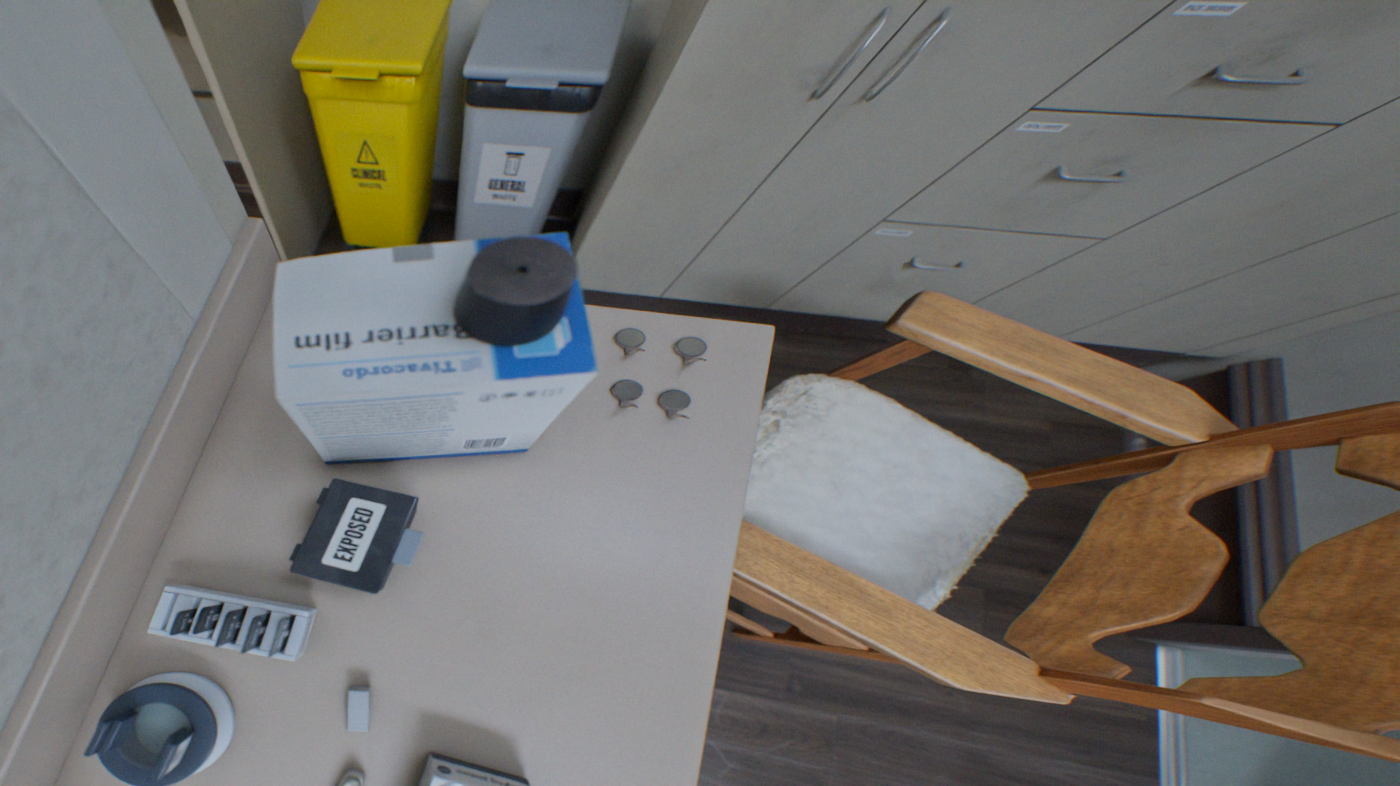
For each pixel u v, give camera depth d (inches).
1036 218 30.18
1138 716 36.67
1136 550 22.37
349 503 9.74
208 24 28.71
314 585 11.02
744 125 28.04
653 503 10.80
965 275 35.43
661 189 33.22
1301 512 32.83
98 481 9.42
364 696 9.87
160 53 7.66
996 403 43.53
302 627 9.87
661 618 10.18
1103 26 21.11
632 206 35.05
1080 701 37.25
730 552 10.39
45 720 9.39
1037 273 34.09
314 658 10.60
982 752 36.97
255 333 12.88
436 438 9.82
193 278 10.31
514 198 40.38
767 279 39.55
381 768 9.93
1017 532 40.67
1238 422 35.98
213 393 11.69
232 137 34.97
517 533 10.90
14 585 8.21
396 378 7.20
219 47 30.18
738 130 28.38
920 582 26.52
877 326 44.18
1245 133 23.89
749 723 38.86
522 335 6.88
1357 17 19.45
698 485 10.82
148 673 10.84
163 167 8.52
